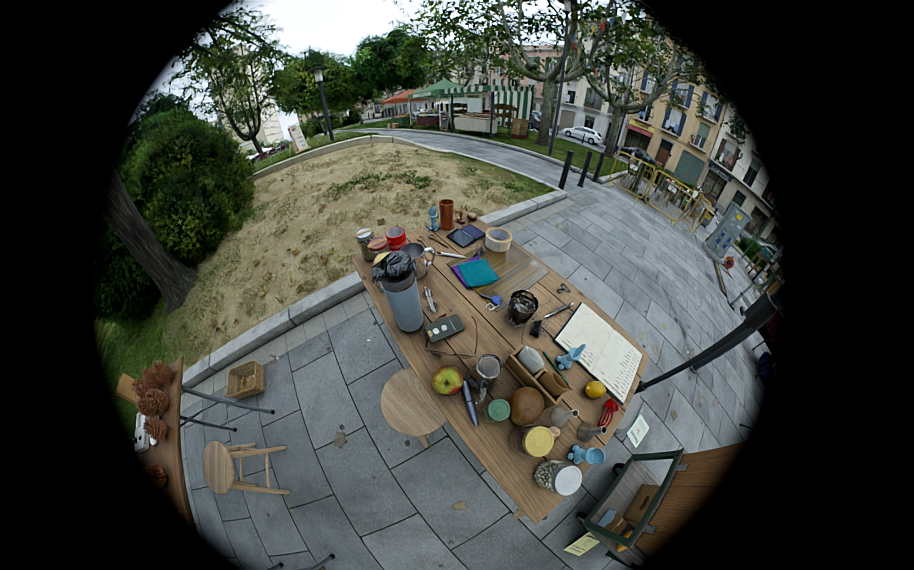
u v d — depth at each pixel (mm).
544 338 533
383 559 404
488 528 541
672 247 2042
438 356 520
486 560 396
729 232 1342
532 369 419
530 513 233
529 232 2160
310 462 768
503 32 3210
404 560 410
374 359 1257
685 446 470
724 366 673
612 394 385
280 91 6674
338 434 912
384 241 667
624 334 502
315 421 952
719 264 1739
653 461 530
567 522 471
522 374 435
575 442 329
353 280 1590
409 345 544
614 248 1972
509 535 493
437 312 615
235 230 2121
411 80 15166
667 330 1154
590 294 1526
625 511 313
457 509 635
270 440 809
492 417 335
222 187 1944
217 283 1524
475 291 664
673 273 1639
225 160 1908
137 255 676
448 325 560
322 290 1530
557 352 499
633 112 4767
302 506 560
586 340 502
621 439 724
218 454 395
